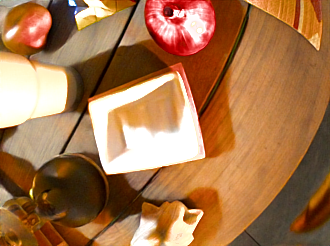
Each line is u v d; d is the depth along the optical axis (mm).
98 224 301
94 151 303
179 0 148
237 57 163
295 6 88
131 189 263
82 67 310
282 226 393
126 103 234
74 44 317
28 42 314
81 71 311
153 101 219
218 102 184
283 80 122
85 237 320
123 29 262
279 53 122
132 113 238
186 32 155
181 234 182
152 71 238
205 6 140
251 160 153
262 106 145
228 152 175
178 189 217
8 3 399
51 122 360
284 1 99
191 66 204
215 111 187
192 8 143
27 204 388
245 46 154
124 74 265
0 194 498
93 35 292
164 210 218
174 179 222
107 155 239
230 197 168
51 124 360
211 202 185
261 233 478
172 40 168
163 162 188
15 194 451
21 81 214
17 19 304
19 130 422
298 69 104
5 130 457
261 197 137
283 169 119
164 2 158
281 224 401
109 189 287
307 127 96
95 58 293
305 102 99
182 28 154
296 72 107
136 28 247
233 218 161
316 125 85
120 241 273
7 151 458
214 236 175
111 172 244
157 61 232
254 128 152
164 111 208
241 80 162
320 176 266
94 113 245
